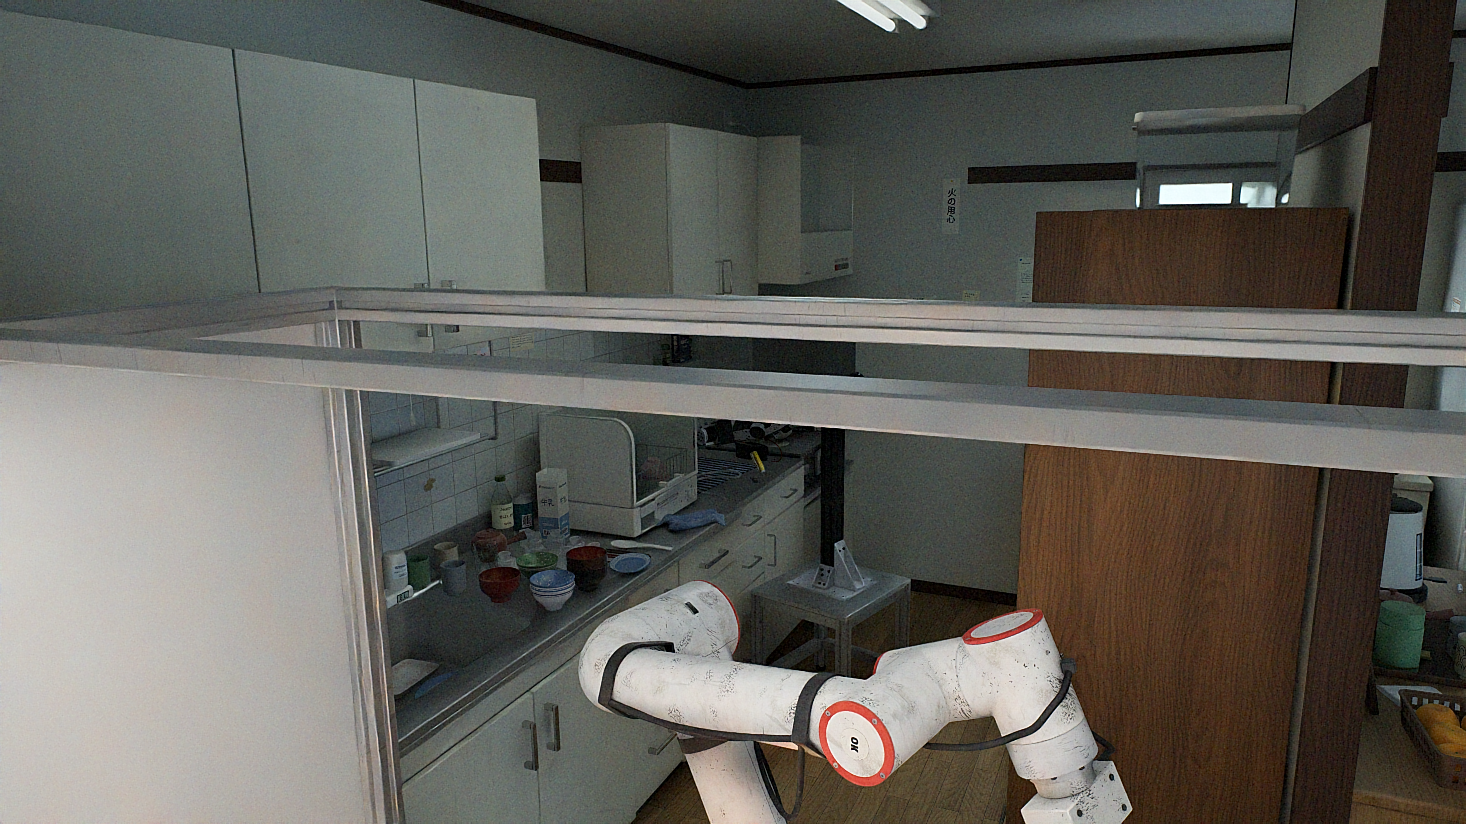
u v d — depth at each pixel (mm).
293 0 2221
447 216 2214
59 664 987
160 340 590
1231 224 1442
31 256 1413
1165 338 843
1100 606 1630
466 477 2891
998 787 3069
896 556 4672
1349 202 1440
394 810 1408
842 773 891
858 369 4572
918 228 4328
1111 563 1609
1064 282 1556
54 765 990
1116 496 1586
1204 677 1582
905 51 3678
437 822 1998
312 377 512
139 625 1064
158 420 1067
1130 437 349
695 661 1050
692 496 3277
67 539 986
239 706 1191
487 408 2957
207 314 1069
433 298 1166
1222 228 1448
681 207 3281
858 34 3311
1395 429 316
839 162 4405
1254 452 334
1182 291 1487
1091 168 3974
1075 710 890
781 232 3861
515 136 2419
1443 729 1596
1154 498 1562
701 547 3087
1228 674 1566
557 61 3167
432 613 2548
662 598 1250
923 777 3129
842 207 4440
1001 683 891
